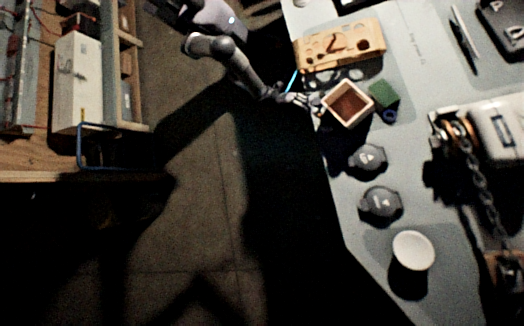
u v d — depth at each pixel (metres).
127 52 2.921
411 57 1.118
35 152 2.280
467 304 0.884
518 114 0.867
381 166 1.077
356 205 1.093
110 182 2.074
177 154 2.482
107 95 2.451
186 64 2.658
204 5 1.290
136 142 2.551
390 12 1.191
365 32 1.140
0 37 2.213
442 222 0.963
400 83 1.116
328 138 1.196
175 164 2.468
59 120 2.242
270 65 1.993
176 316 2.156
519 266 0.781
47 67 2.586
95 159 2.482
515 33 0.979
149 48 2.931
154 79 2.803
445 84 1.046
